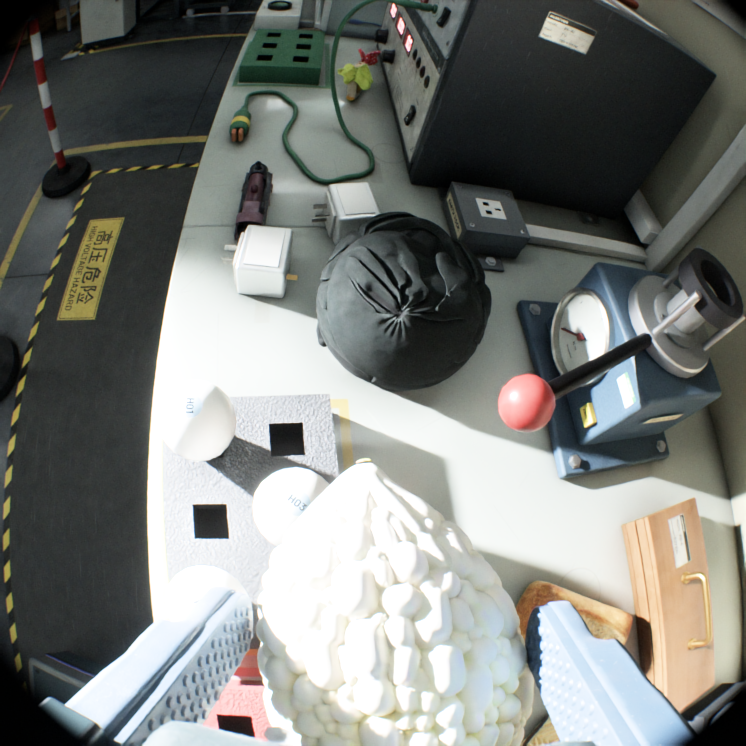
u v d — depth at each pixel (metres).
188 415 0.282
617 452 0.461
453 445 0.442
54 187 1.412
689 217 0.548
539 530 0.415
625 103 0.478
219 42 2.275
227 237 0.505
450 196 0.574
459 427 0.453
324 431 0.382
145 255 1.389
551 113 0.504
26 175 1.461
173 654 0.067
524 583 0.385
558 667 0.075
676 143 0.568
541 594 0.354
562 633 0.084
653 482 0.468
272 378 0.436
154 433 0.382
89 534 0.941
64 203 1.429
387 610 0.090
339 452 0.415
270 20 0.799
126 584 0.909
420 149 0.566
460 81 0.461
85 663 0.694
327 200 0.514
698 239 0.559
